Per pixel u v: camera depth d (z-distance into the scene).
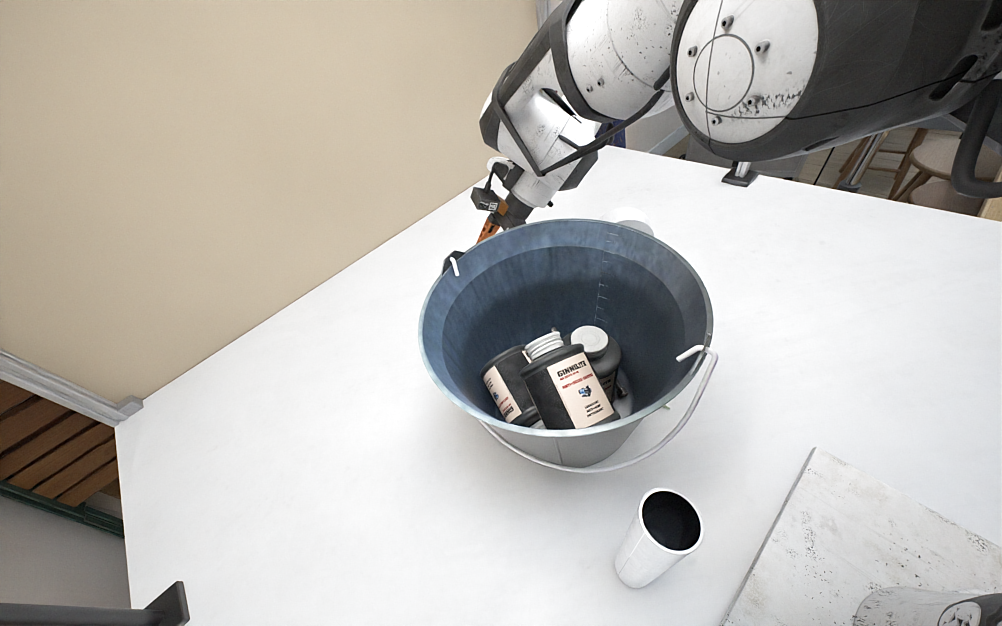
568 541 0.451
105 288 0.648
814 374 0.528
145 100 0.578
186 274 0.721
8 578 0.861
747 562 0.404
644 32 0.249
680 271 0.409
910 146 1.915
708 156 2.220
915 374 0.501
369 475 0.559
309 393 0.692
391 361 0.705
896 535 0.386
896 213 0.704
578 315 0.595
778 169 2.129
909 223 0.681
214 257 0.740
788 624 0.358
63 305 0.621
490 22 0.915
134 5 0.528
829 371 0.527
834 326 0.572
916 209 0.701
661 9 0.231
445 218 1.020
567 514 0.471
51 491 1.014
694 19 0.163
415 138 0.920
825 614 0.357
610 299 0.538
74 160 0.556
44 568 0.940
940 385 0.486
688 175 0.927
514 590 0.429
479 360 0.554
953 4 0.112
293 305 0.888
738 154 0.180
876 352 0.532
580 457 0.435
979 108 0.139
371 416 0.630
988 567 0.357
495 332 0.581
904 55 0.121
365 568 0.475
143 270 0.673
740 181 0.849
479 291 0.527
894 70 0.125
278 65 0.670
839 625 0.351
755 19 0.138
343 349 0.753
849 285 0.617
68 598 0.937
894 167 2.128
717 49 0.153
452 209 1.046
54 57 0.502
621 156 1.058
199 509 0.577
